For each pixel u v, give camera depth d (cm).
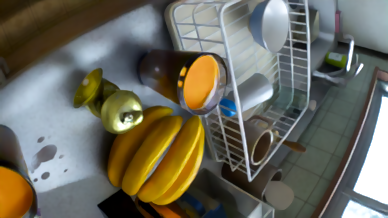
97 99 24.7
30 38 79.0
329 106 82.7
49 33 59.4
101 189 36.0
